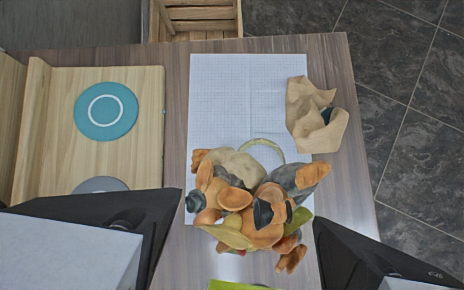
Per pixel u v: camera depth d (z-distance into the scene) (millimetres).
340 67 508
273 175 145
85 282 58
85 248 64
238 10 1101
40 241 63
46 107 439
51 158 429
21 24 535
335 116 437
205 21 1273
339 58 511
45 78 439
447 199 1257
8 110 412
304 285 434
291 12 1386
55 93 448
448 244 1219
